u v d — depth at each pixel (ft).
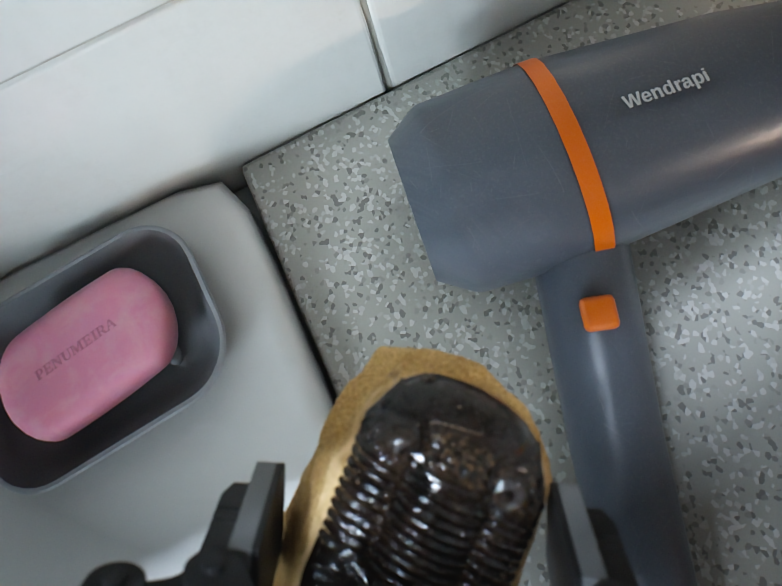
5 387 1.166
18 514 1.195
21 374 1.165
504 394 0.705
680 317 1.215
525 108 1.105
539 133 1.081
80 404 1.140
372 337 1.265
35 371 1.162
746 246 1.242
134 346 1.157
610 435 1.046
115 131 1.150
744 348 1.186
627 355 1.074
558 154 1.070
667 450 1.069
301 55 1.206
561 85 1.117
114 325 1.173
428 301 1.275
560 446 1.167
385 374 0.725
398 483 0.640
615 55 1.143
